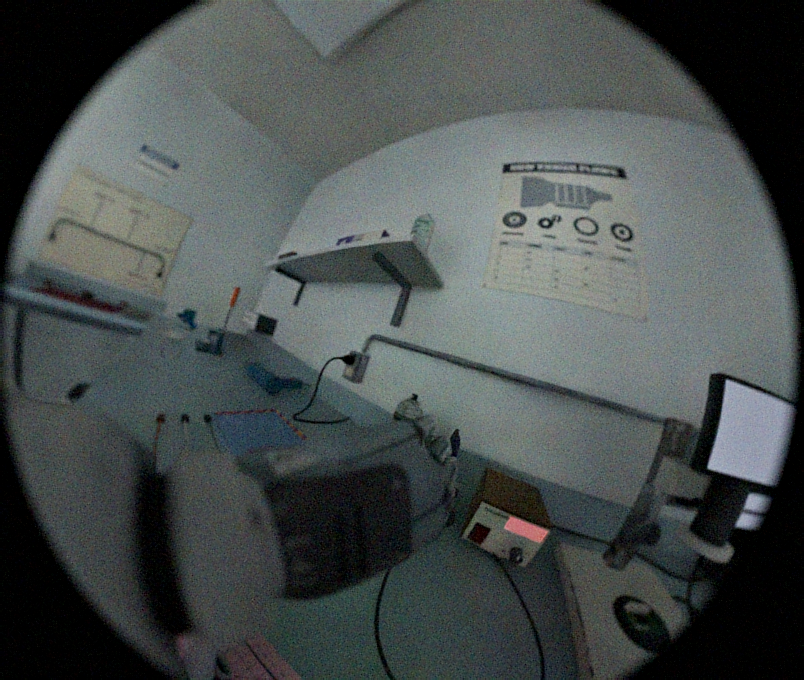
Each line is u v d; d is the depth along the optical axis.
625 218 0.278
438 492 0.055
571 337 0.346
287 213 1.350
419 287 0.583
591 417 0.292
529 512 0.192
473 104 0.546
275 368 0.829
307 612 0.079
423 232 0.460
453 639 0.072
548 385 0.341
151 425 0.174
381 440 0.054
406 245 0.375
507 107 0.498
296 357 0.853
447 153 0.655
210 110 0.490
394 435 0.058
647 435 0.212
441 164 0.657
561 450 0.311
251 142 0.841
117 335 0.554
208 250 0.951
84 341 0.366
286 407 0.500
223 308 1.169
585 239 0.342
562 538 0.213
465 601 0.116
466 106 0.569
